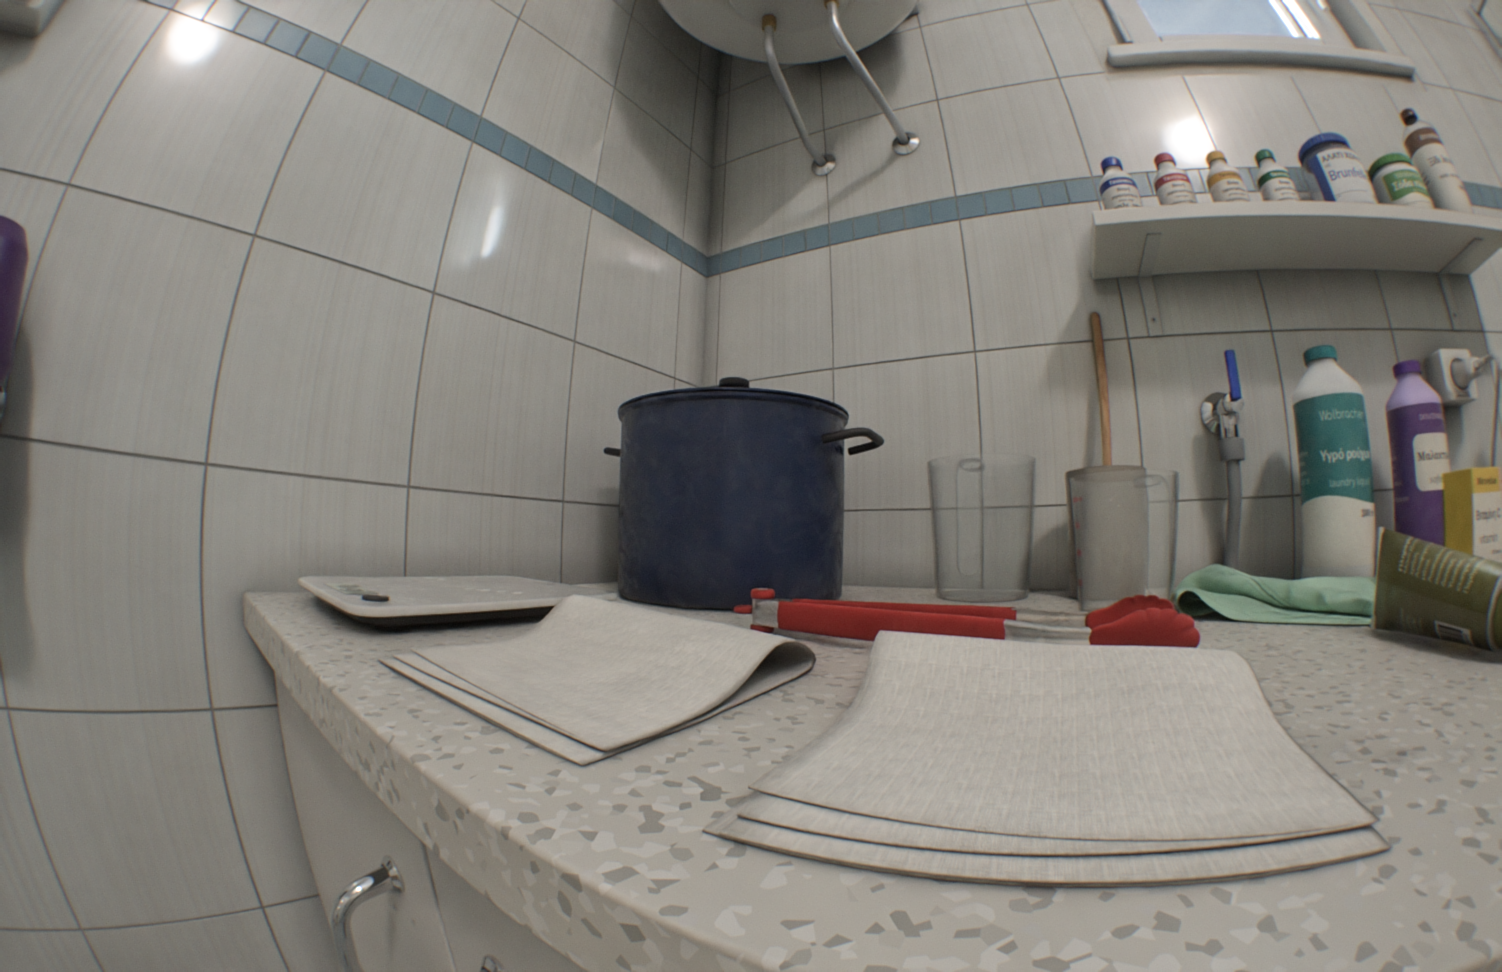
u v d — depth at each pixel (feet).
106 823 0.496
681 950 0.226
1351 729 0.290
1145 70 1.738
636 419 1.693
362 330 1.367
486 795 0.355
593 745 0.470
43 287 0.474
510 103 1.776
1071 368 1.945
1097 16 1.846
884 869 0.282
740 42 2.360
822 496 1.666
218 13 0.687
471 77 1.597
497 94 1.715
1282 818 0.204
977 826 0.304
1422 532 0.851
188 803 0.743
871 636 0.986
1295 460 1.419
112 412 0.708
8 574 0.409
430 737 0.448
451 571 1.630
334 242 1.254
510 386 1.868
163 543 0.834
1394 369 0.992
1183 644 0.639
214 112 0.812
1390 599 0.518
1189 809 0.260
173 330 0.849
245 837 0.859
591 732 0.498
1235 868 0.185
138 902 0.477
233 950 0.666
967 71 2.233
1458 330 0.912
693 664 0.696
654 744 0.509
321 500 1.257
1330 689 0.402
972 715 0.512
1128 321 1.825
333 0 1.023
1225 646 0.726
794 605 1.104
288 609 0.925
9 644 0.379
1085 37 1.888
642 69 2.467
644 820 0.351
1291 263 1.384
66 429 0.586
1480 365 0.719
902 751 0.453
